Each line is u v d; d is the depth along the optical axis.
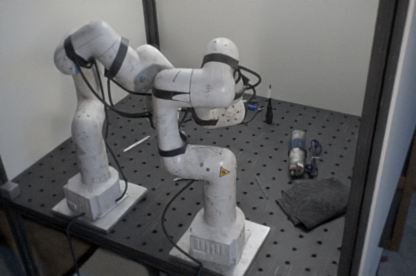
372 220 0.868
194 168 1.092
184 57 2.023
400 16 0.666
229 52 1.004
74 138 1.262
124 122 1.806
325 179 1.436
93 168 1.308
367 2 1.565
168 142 1.065
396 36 0.682
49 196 1.455
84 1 1.645
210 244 1.158
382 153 0.783
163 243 1.272
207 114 1.168
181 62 2.044
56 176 1.538
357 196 0.849
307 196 1.363
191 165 1.092
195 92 0.972
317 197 1.348
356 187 0.840
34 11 1.463
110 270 1.932
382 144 0.776
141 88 1.192
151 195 1.440
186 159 1.095
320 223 1.305
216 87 0.963
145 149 1.648
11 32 1.405
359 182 0.832
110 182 1.354
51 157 1.643
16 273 2.237
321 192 1.377
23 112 1.514
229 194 1.128
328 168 1.519
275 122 1.765
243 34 1.837
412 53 0.823
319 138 1.664
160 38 2.033
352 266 0.934
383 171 0.838
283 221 1.324
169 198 1.425
